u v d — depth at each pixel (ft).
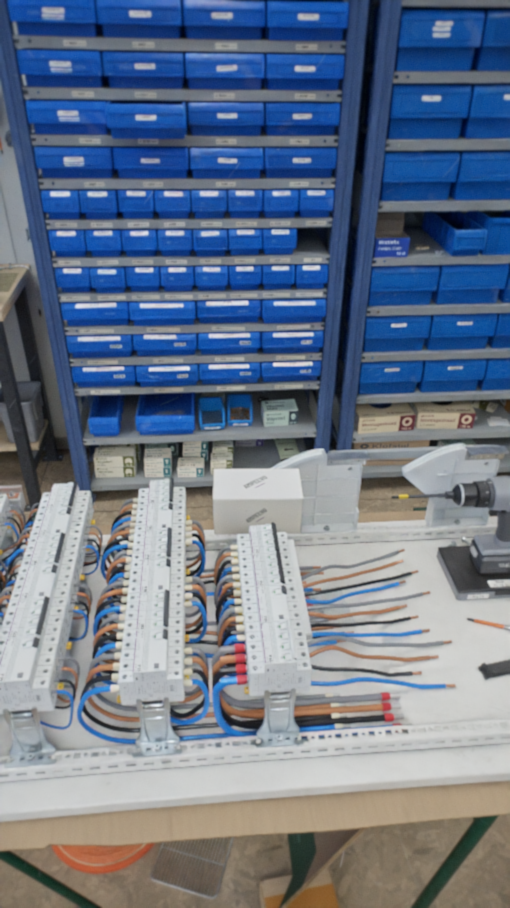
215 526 3.831
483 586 3.986
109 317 7.601
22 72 6.180
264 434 8.728
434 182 7.172
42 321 9.102
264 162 6.820
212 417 8.937
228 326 7.818
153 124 6.315
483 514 4.474
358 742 3.110
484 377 8.575
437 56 6.509
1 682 2.767
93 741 3.200
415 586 4.097
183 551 3.536
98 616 3.299
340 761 3.130
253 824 2.959
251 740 3.213
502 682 3.517
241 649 3.071
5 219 8.315
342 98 6.560
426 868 5.301
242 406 9.173
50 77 6.279
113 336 7.757
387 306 7.920
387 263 7.556
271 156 6.782
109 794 2.986
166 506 3.751
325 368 8.235
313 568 4.185
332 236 7.311
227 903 5.074
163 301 7.587
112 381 8.062
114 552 4.280
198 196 6.936
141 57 6.218
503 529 3.912
